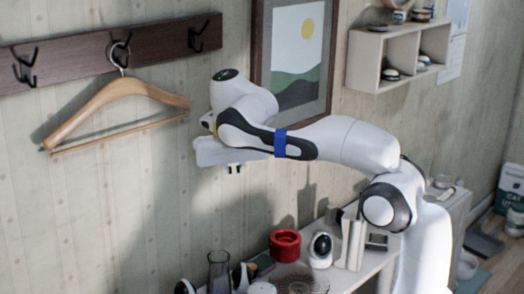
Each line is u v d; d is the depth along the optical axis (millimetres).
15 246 1289
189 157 1633
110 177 1441
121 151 1444
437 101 2823
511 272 3288
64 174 1336
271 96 1383
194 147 1522
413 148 2764
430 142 2902
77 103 1307
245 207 1896
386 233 2185
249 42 1681
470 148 3393
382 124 2450
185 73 1530
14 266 1302
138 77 1417
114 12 1310
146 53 1392
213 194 1757
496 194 4047
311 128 1269
